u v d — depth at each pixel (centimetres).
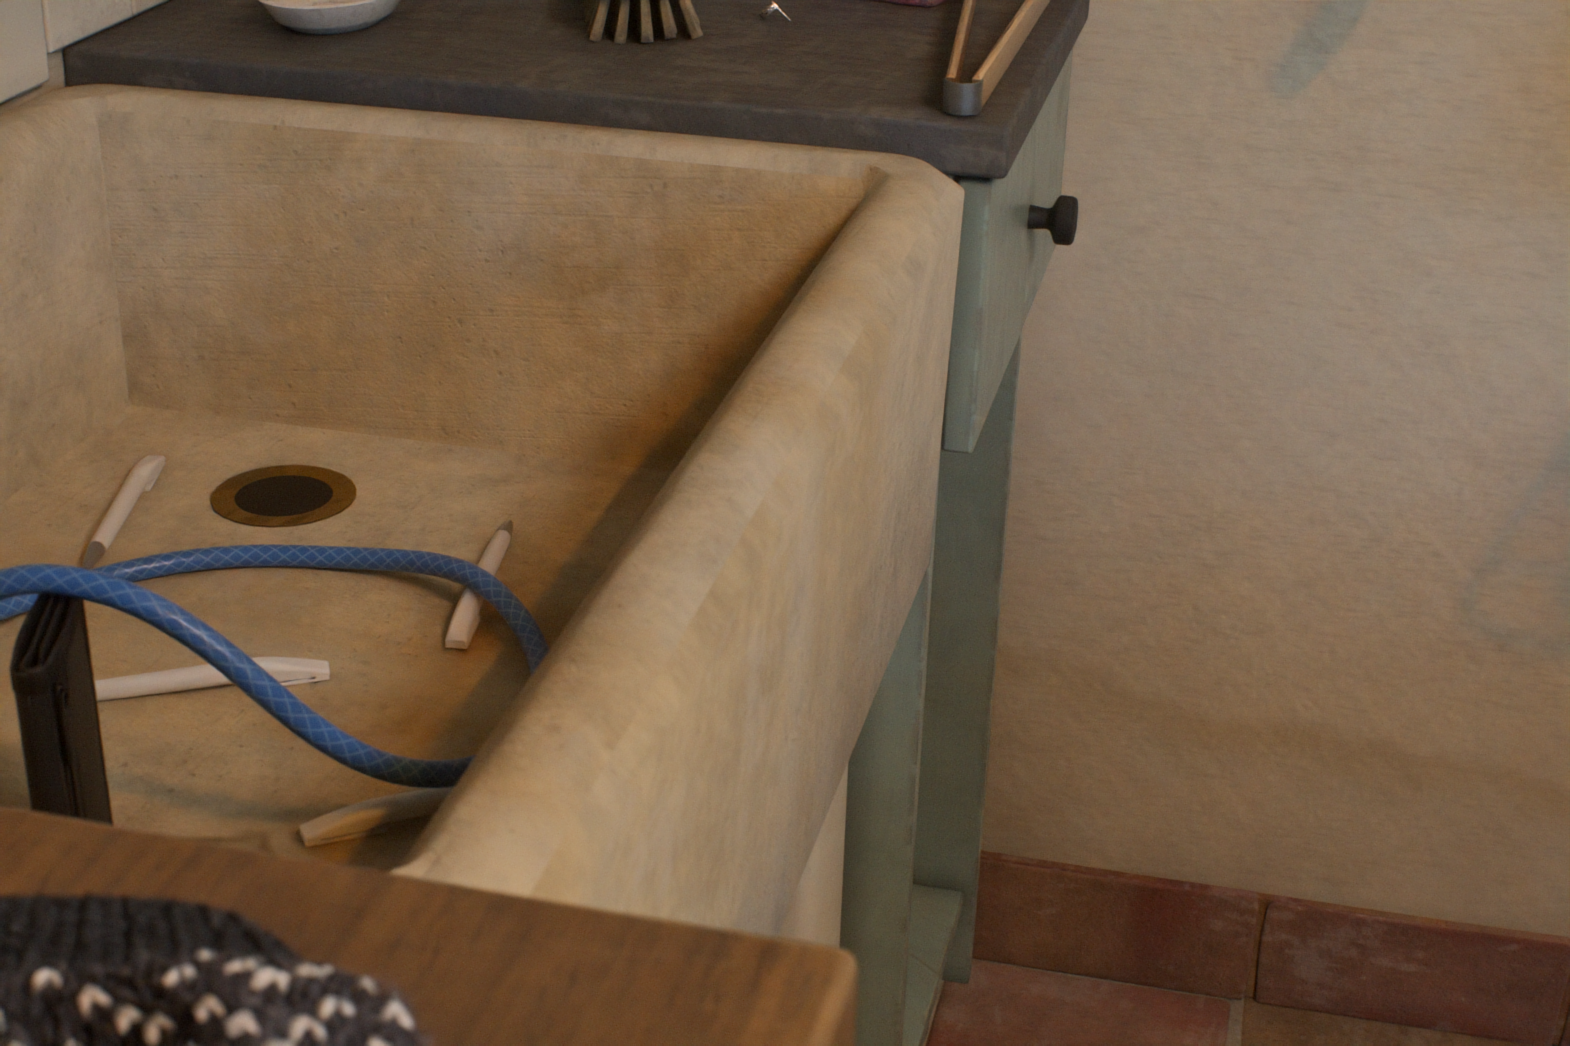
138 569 112.4
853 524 98.1
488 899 50.5
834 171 118.2
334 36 134.2
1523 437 165.4
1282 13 156.4
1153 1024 187.9
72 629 83.4
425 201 123.4
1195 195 163.5
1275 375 167.9
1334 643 176.1
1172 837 187.2
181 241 128.0
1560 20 152.2
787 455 84.9
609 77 126.8
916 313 107.3
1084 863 190.3
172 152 125.8
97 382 129.3
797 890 131.4
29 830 52.4
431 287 125.4
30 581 83.8
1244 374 168.4
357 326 127.5
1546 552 168.8
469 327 125.9
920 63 131.7
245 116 124.9
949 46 135.8
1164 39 159.2
